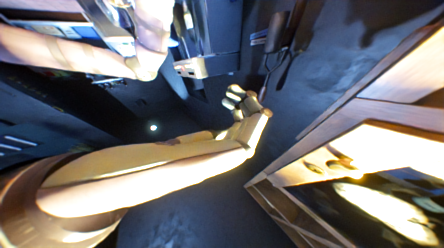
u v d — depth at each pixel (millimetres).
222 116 1317
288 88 480
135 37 1223
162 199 1535
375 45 257
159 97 4052
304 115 493
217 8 382
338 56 312
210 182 1674
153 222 1318
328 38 307
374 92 109
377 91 107
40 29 1750
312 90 412
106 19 1039
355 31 267
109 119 3430
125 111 3699
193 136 99
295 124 559
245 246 1072
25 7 1555
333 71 338
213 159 53
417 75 87
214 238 1143
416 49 82
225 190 1549
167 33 243
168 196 1562
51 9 1669
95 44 2418
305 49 360
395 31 229
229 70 601
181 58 1551
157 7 192
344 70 318
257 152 1120
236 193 1499
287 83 471
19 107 1354
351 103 125
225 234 1160
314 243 529
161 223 1301
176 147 57
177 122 3545
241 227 1194
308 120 492
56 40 209
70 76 2456
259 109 94
